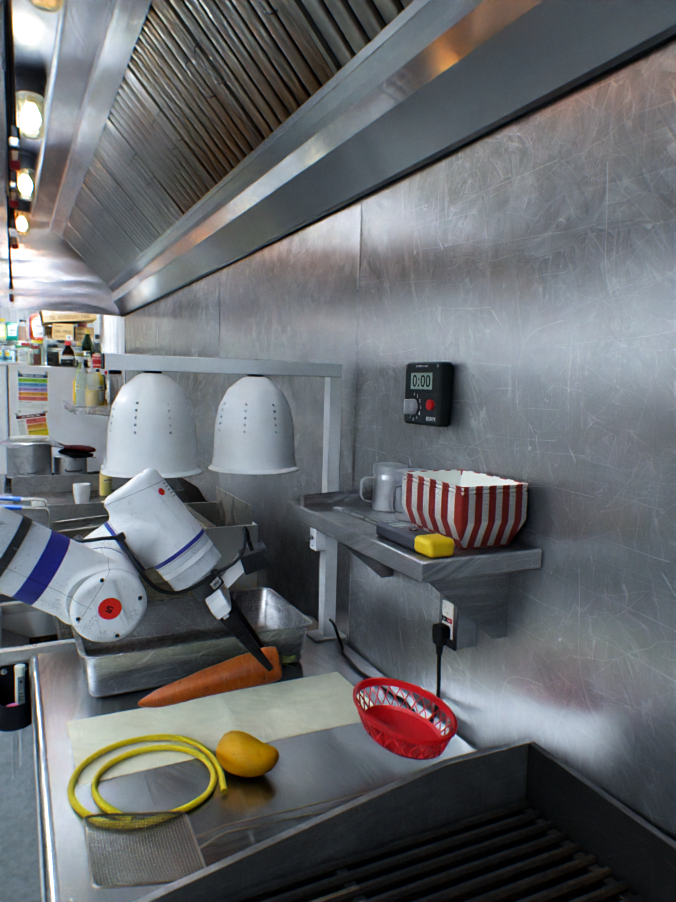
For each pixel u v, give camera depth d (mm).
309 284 1971
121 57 2189
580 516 1049
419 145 1398
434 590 1417
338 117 1622
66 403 4315
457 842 933
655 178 920
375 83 1450
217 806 1077
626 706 981
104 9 2052
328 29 1444
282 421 1595
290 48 1580
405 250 1493
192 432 1529
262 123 1899
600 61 992
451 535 1115
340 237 1782
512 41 1087
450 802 972
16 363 4940
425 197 1418
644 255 937
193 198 2675
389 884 857
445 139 1329
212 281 2902
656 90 918
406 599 1519
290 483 2139
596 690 1030
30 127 2522
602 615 1015
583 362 1038
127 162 2899
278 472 1578
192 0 1723
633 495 960
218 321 2834
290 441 1623
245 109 1924
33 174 3739
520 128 1156
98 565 909
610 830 891
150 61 2102
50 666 1576
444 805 968
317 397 1937
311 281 1958
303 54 1560
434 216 1390
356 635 1745
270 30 1581
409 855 900
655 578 931
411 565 1044
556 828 979
